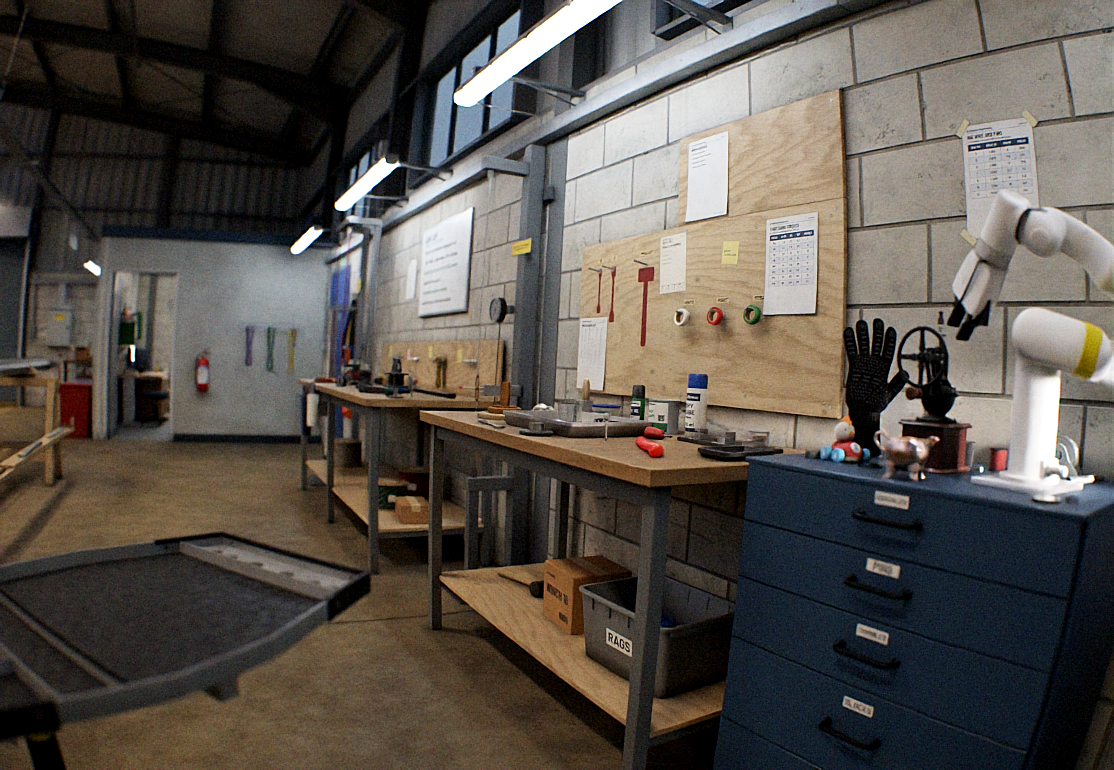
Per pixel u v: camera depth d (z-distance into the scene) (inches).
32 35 249.11
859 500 47.85
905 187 64.84
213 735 63.74
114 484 182.92
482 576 108.38
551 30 88.06
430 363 181.24
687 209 94.27
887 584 45.06
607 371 111.01
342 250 283.33
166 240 278.72
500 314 132.38
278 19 289.54
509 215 146.30
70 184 380.31
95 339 263.30
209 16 283.20
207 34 303.69
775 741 52.77
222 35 303.58
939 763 38.85
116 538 130.00
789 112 77.63
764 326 82.02
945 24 58.02
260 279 305.16
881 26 65.37
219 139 435.55
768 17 76.72
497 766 67.55
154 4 265.48
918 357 50.95
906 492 44.30
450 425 95.40
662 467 58.32
